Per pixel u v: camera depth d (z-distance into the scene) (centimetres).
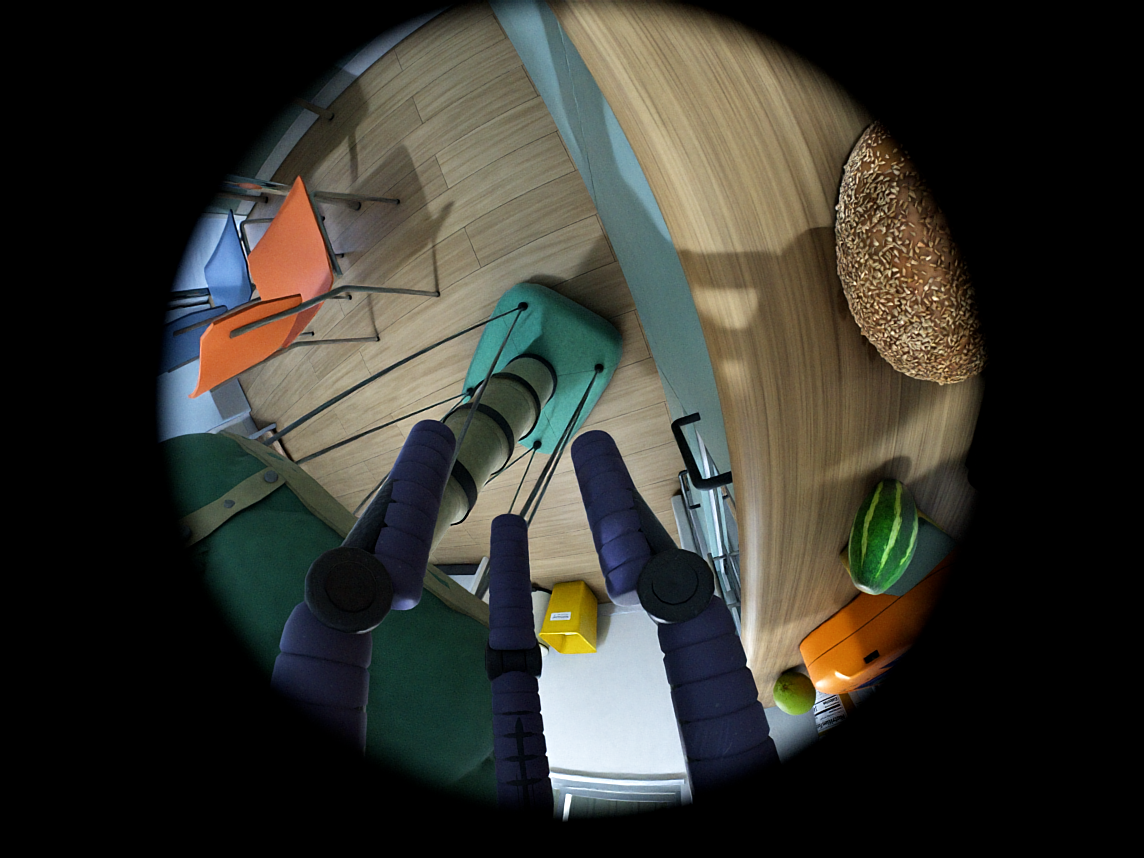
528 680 5.8
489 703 9.8
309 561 10.2
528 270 93.8
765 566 15.3
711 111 7.2
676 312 26.5
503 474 127.9
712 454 31.8
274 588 7.9
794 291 9.4
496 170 80.7
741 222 8.8
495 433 49.7
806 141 6.8
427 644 10.7
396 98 68.7
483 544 150.5
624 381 104.4
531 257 92.0
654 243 23.2
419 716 7.5
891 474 11.6
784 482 12.7
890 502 9.5
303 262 56.2
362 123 73.1
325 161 80.1
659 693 95.6
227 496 9.3
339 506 15.8
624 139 15.5
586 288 93.9
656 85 7.1
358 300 105.2
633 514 5.8
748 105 6.7
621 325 97.1
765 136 7.2
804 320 9.8
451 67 63.2
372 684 7.7
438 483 6.0
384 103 69.5
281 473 12.9
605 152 23.5
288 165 80.2
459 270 96.3
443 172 82.0
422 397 118.7
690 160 8.2
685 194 9.0
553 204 84.0
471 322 103.3
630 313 95.1
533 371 75.0
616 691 103.7
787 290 9.5
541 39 18.6
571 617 127.6
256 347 43.3
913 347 5.9
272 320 41.0
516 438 56.4
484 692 10.1
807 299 9.4
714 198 8.7
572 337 82.9
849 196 6.2
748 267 9.4
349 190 85.8
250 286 59.4
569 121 35.1
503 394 58.9
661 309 35.2
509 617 6.7
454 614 13.8
